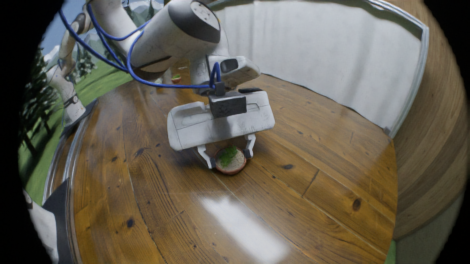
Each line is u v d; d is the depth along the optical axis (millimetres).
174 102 494
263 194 232
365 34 288
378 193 206
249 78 230
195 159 287
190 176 255
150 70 182
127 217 169
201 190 234
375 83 367
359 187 227
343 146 326
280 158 295
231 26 753
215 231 180
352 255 126
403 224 442
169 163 275
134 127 373
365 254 118
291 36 543
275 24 566
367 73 386
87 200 160
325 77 542
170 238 161
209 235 175
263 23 599
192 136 221
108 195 190
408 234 368
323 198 220
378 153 303
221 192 233
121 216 167
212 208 210
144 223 170
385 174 242
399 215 487
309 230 178
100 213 153
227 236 176
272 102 494
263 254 154
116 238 131
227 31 793
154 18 113
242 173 265
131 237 144
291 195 229
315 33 461
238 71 189
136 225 163
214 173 263
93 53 66
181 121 215
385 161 277
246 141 334
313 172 266
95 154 270
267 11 536
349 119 440
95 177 213
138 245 137
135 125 382
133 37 142
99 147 294
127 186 218
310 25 450
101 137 332
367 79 398
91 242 95
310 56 553
